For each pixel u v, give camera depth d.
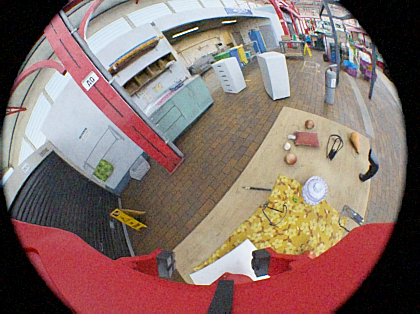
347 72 1.023
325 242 0.191
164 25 1.563
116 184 2.460
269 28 3.802
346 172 0.262
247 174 0.551
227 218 0.471
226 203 0.517
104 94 0.963
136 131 1.432
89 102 1.459
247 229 0.401
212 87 3.664
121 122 1.250
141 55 1.721
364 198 0.136
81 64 0.559
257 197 0.463
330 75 0.807
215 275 0.313
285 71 1.363
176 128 2.396
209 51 5.704
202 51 5.462
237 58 3.599
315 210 0.293
